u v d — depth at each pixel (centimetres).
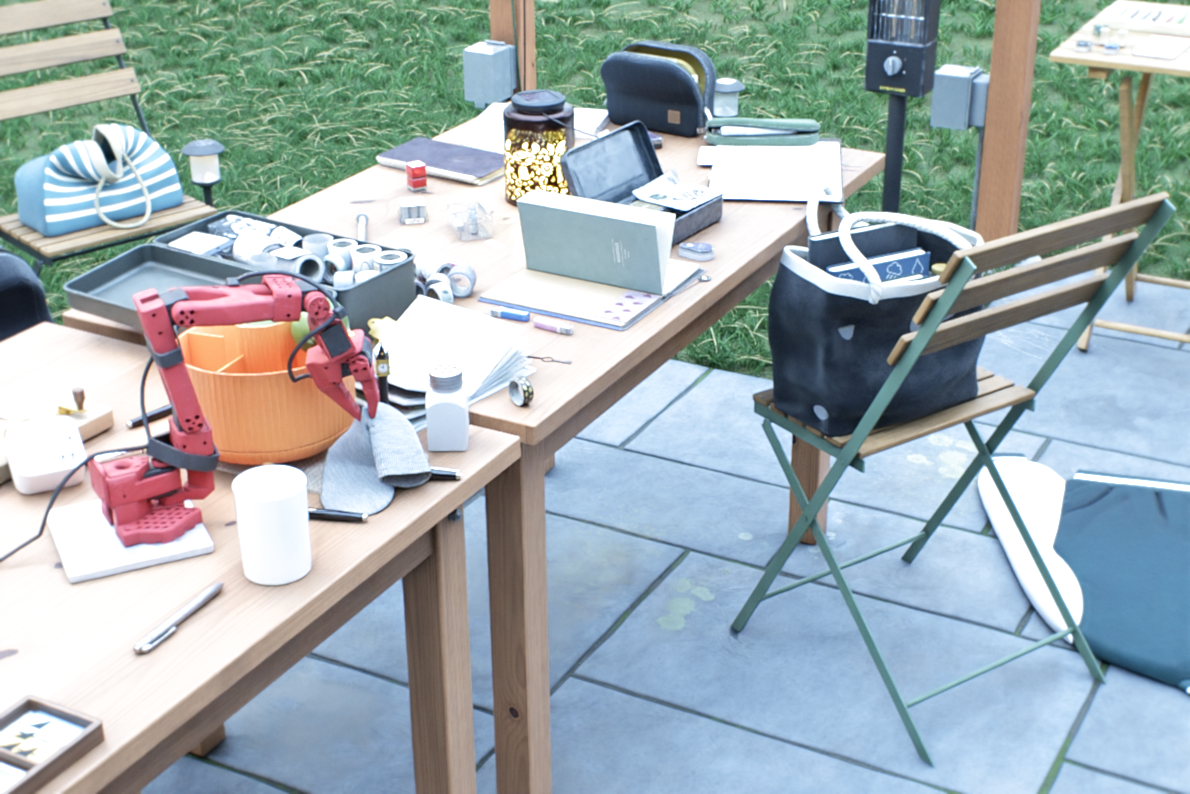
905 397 267.9
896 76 422.1
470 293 244.6
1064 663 293.4
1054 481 345.8
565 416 215.1
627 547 329.1
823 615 307.3
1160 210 255.5
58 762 148.4
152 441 182.3
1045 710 281.5
